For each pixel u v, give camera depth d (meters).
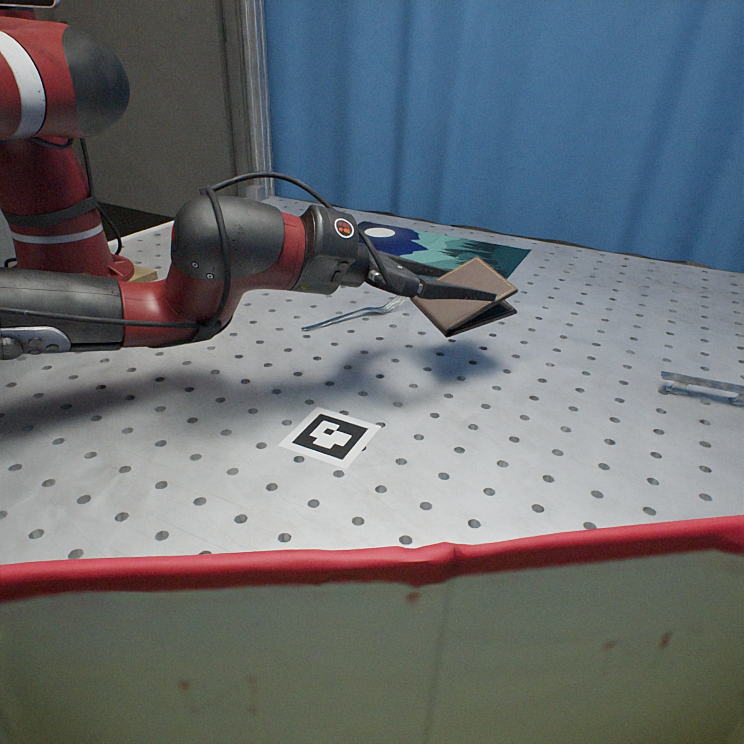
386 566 0.152
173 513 0.552
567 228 1.329
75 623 0.155
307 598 0.158
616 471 0.628
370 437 0.665
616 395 0.763
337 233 0.602
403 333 0.901
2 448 0.628
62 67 0.646
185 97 2.673
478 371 0.806
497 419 0.706
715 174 1.152
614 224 1.255
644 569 0.171
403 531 0.542
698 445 0.674
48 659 0.159
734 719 0.224
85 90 0.675
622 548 0.165
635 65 1.121
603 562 0.167
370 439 0.662
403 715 0.191
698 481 0.619
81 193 0.921
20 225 0.899
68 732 0.179
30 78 0.610
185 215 0.566
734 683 0.211
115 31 2.690
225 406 0.710
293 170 1.557
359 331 0.901
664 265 1.216
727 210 1.162
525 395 0.756
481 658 0.180
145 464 0.612
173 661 0.166
